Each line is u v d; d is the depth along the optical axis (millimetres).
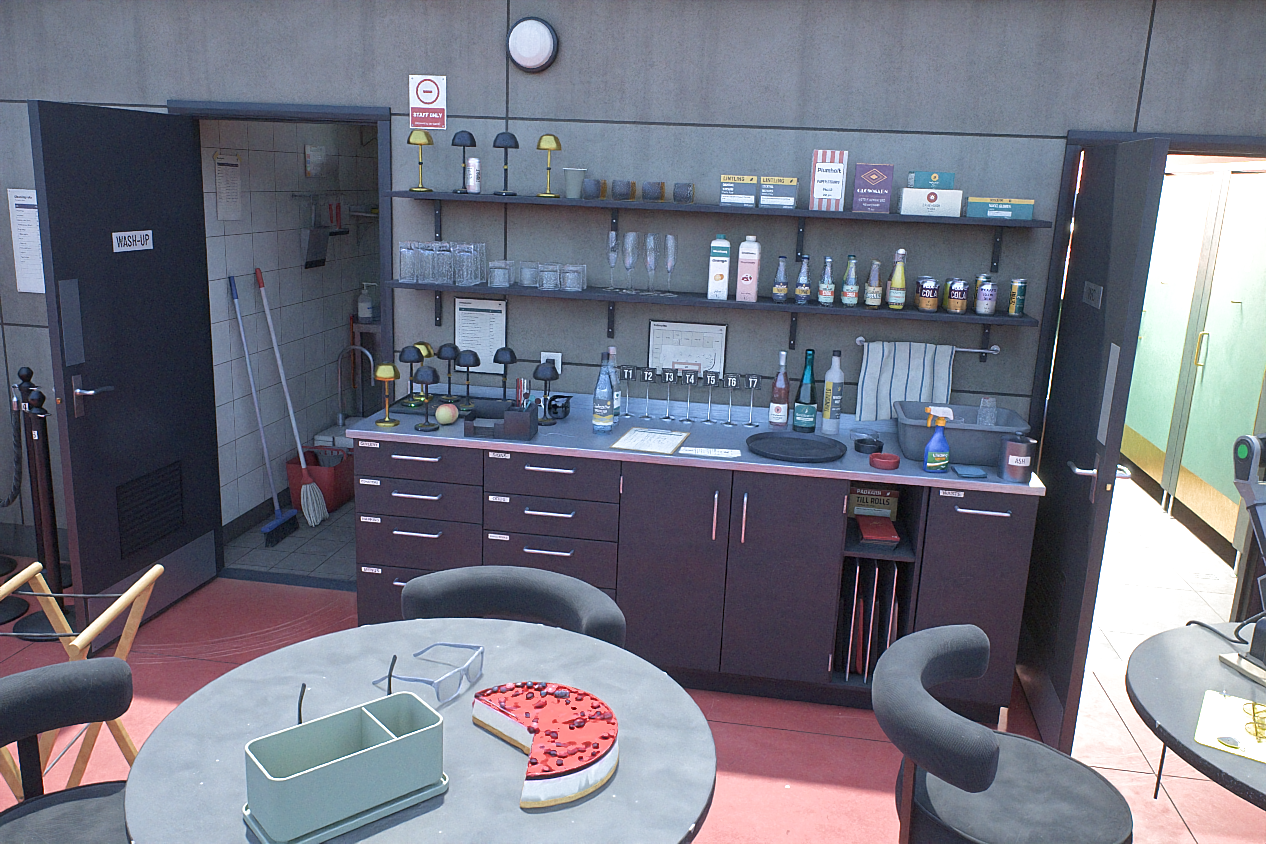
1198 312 5784
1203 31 3457
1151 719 1655
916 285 3711
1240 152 3522
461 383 4174
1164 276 6356
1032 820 1747
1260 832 3036
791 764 3288
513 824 1312
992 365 3818
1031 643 3739
